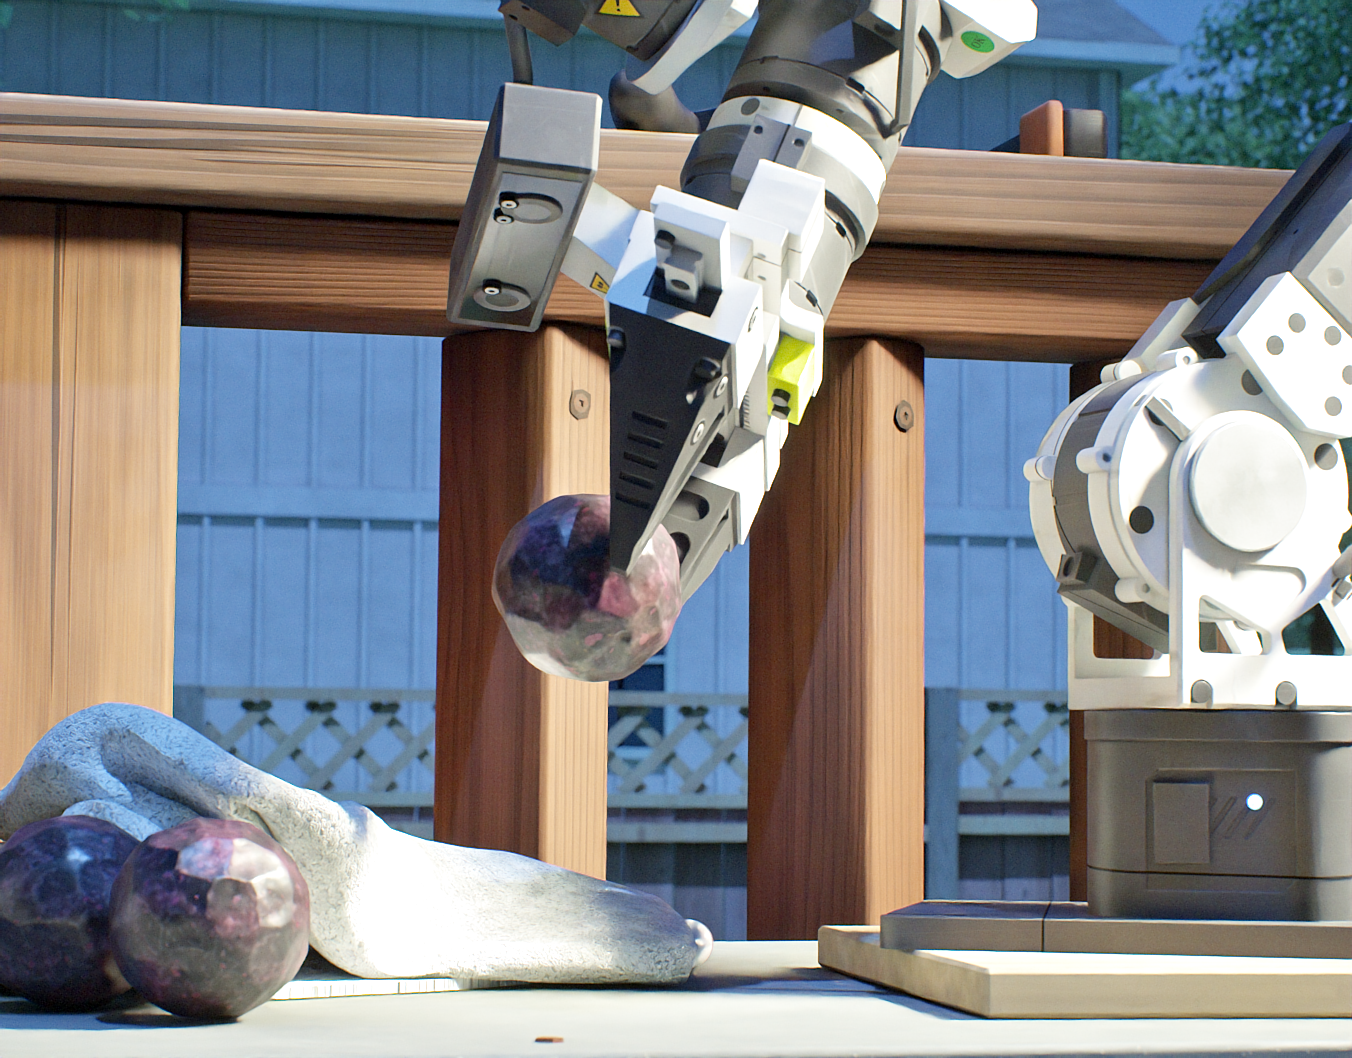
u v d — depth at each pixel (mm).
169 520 1322
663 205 907
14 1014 925
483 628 1392
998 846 9223
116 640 1313
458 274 1024
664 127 1383
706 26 995
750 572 1451
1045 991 942
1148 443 1034
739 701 9041
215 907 884
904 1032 895
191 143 1310
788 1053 848
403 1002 982
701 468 1020
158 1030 878
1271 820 1026
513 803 1372
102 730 1019
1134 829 1033
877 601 1405
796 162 985
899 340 1437
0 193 1310
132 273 1325
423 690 8813
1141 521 1031
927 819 9136
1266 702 1034
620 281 931
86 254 1320
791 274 965
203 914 883
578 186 953
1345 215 1060
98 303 1320
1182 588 1026
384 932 1029
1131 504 1030
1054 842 9264
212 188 1311
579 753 1374
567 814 1368
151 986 893
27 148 1293
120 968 905
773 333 970
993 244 1416
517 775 1371
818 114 1002
